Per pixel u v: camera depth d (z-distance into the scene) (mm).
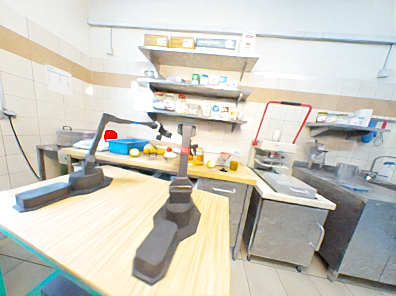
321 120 1163
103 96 1526
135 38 1375
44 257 279
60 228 333
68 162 929
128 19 1350
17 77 955
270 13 1198
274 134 1130
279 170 1437
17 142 1000
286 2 1170
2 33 864
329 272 864
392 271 773
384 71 1143
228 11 1234
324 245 923
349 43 1169
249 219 955
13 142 980
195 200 552
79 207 418
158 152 1043
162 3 1287
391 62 1157
